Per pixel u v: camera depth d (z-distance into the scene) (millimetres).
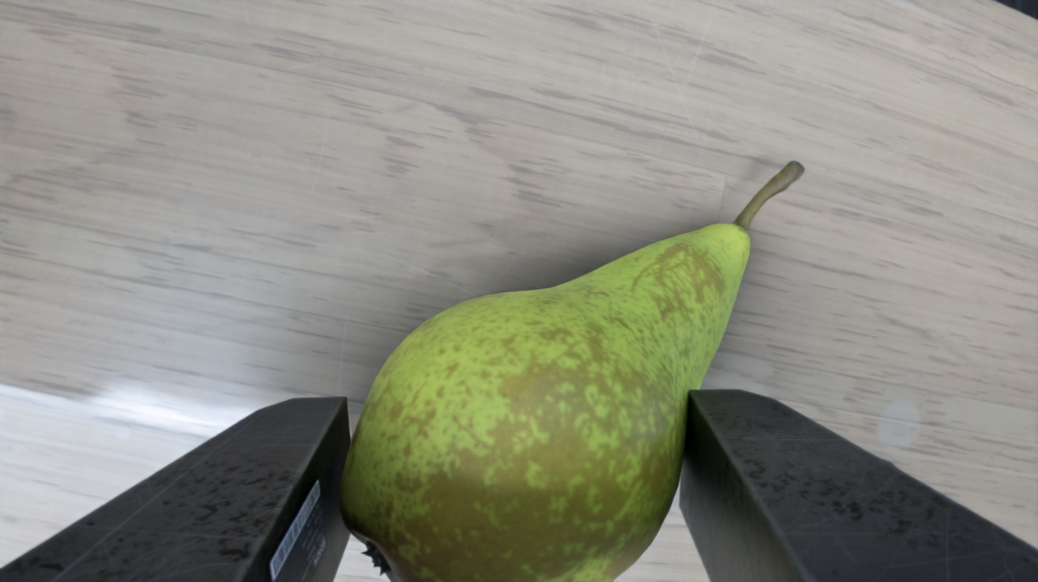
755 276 153
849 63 154
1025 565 66
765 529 79
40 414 133
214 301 137
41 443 133
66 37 130
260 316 139
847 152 155
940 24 157
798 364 156
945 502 79
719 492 98
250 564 71
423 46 140
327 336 141
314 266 140
